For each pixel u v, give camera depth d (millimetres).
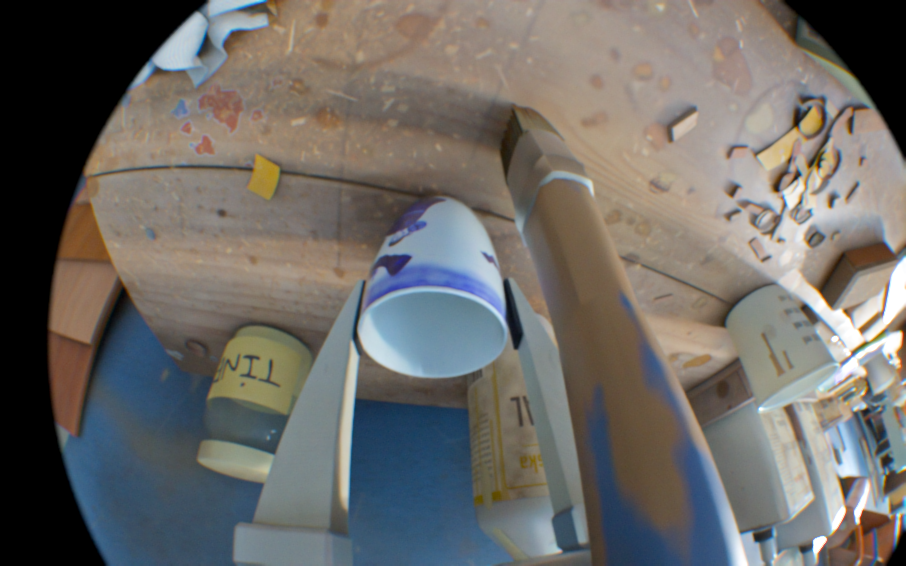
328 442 77
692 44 82
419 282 92
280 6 56
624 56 93
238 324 208
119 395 219
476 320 147
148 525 172
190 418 265
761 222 166
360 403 371
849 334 336
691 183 146
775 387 194
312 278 182
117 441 193
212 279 166
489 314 140
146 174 90
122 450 193
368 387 312
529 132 85
